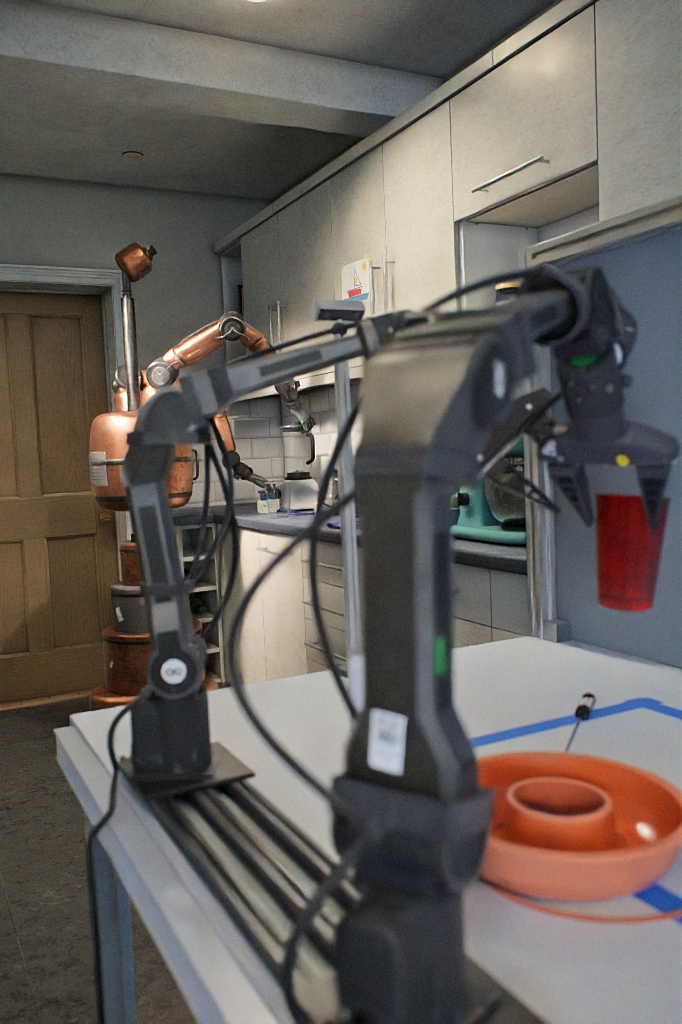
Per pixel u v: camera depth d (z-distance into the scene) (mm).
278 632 3327
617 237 1445
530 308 652
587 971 634
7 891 2395
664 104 1885
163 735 982
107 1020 1319
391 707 528
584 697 1249
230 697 1387
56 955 2074
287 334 3723
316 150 3820
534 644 1657
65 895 2359
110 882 1322
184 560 3811
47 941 2137
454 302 2627
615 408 822
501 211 2501
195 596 4169
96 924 900
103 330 4361
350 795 537
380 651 531
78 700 4268
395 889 533
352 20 2673
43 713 4074
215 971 659
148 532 966
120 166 3917
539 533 1681
